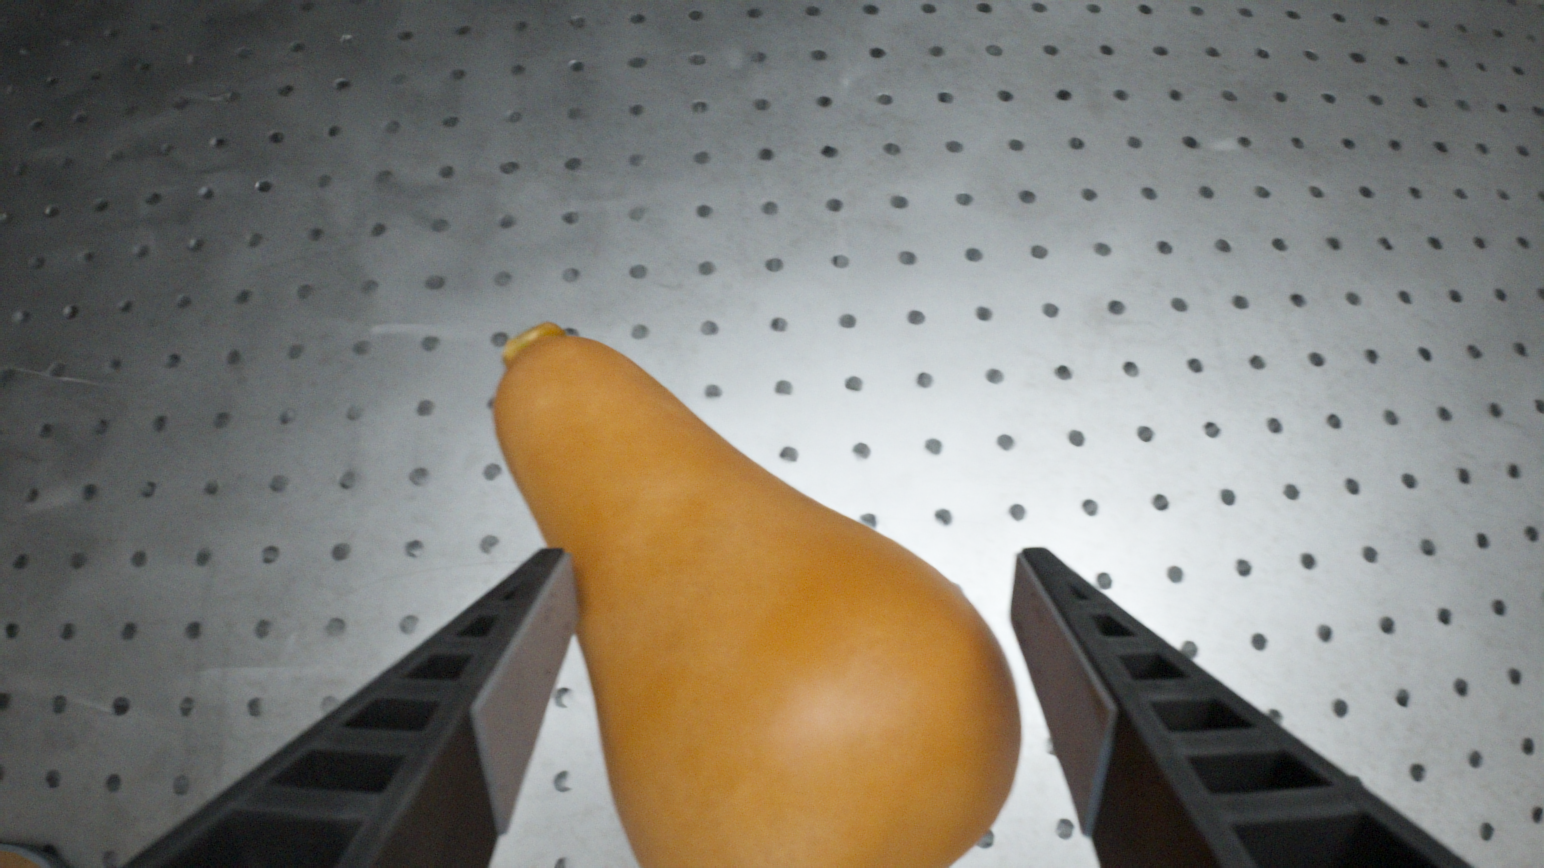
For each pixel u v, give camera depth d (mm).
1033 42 346
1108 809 86
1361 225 318
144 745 244
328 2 350
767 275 305
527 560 120
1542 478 282
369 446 280
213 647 255
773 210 321
